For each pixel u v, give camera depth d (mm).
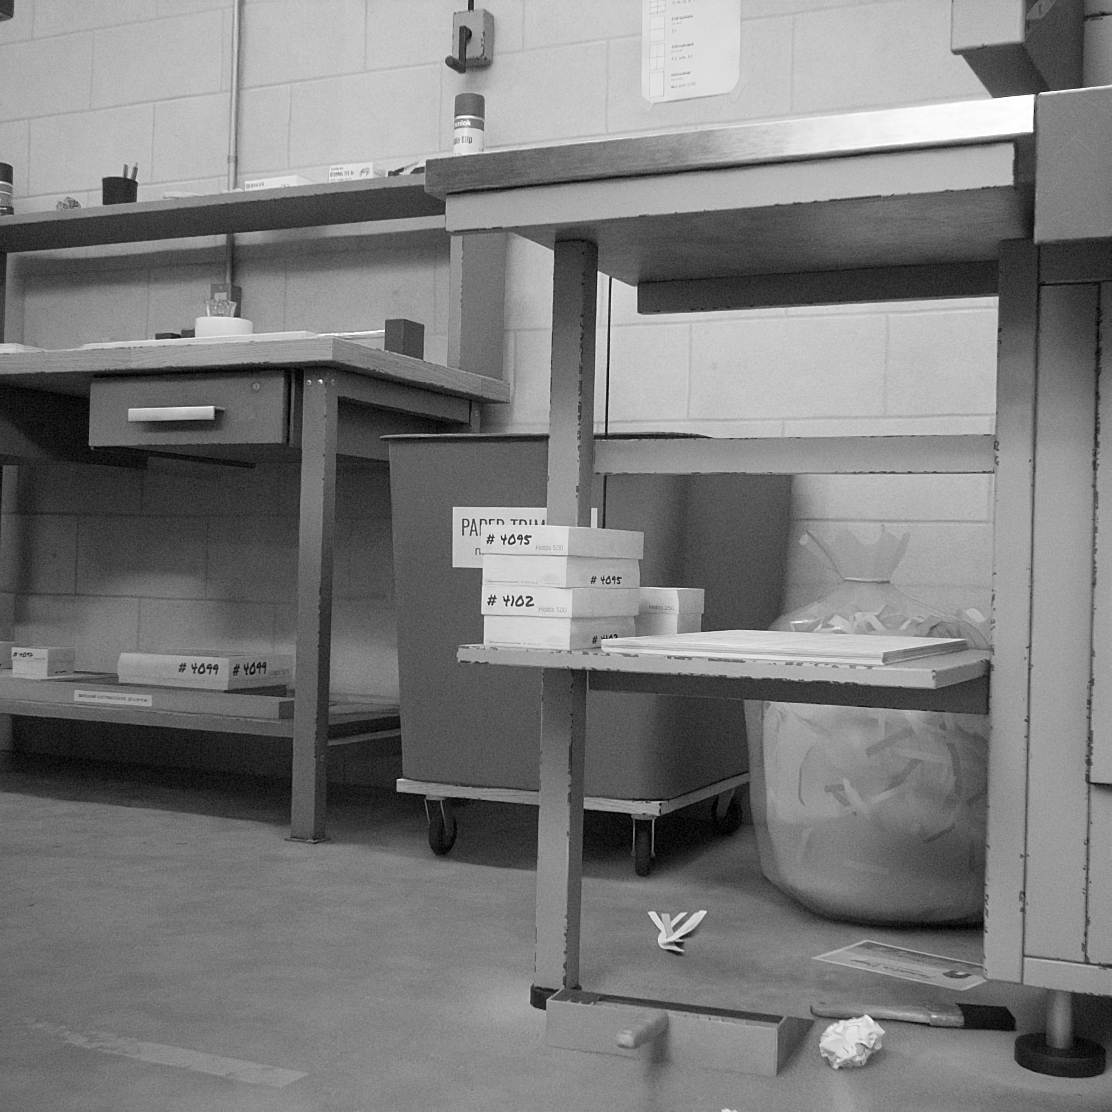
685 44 3215
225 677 3229
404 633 2643
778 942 2117
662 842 2887
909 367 2999
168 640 3768
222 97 3735
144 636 3801
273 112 3668
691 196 1457
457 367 3171
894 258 1830
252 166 3691
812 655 1453
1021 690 1577
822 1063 1592
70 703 3196
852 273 1898
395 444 2641
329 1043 1615
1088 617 1551
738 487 2708
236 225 3583
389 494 3504
